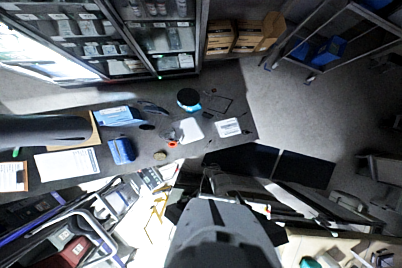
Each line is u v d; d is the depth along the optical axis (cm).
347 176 184.8
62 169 45.6
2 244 69.0
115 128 48.5
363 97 184.9
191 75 127.9
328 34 161.5
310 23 153.3
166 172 136.1
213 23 95.6
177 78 129.4
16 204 96.5
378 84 189.6
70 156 45.9
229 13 102.4
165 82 132.5
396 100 198.0
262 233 7.4
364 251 77.0
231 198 70.6
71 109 45.6
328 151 176.5
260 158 155.5
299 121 165.6
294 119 164.1
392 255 81.2
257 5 99.5
